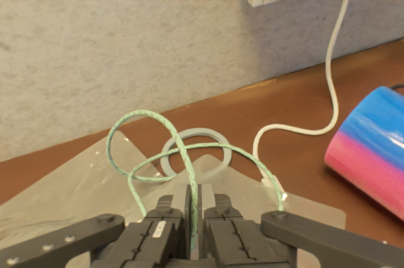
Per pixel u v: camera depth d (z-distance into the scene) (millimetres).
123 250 80
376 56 353
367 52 358
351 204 260
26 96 280
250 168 287
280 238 105
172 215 116
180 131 319
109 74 289
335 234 99
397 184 212
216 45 302
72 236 99
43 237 100
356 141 226
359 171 229
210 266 84
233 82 342
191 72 316
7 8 226
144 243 83
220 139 302
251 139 305
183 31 281
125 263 68
